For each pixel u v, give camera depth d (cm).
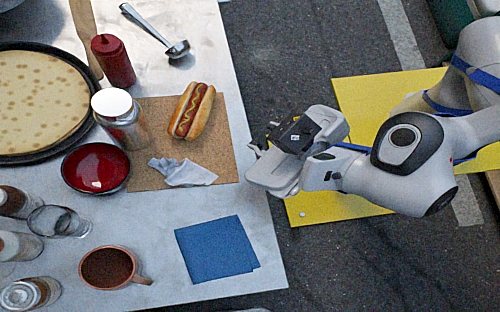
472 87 84.6
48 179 93.5
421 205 65.8
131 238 91.2
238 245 91.6
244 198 95.3
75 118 95.6
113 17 105.5
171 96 100.3
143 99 99.6
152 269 89.7
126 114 75.4
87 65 98.9
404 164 65.8
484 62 82.9
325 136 78.0
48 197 92.4
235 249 91.4
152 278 89.2
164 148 96.7
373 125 117.2
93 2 106.3
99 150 93.6
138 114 79.5
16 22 103.3
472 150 74.0
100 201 92.9
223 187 95.6
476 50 84.3
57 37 103.0
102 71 100.9
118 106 74.7
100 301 87.3
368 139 116.0
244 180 96.4
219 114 99.9
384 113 118.4
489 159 116.8
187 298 88.6
